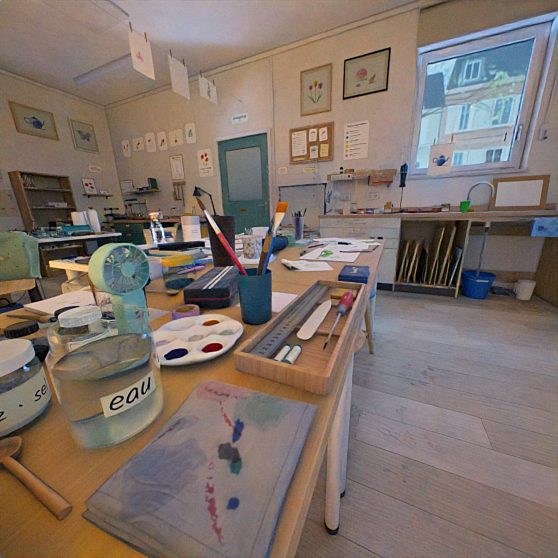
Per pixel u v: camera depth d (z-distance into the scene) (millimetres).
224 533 131
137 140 4458
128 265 323
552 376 1317
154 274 695
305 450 183
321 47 2884
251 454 175
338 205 3269
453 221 2764
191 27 2704
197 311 423
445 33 2401
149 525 135
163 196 4548
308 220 3497
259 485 154
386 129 2824
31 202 3760
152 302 505
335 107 2984
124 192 4956
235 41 2940
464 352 1556
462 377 1327
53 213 4014
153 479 159
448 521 717
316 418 212
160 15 2532
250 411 208
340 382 257
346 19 2644
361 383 1299
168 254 936
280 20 2636
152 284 638
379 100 2781
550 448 926
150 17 2554
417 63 2665
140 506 144
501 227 2593
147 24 2647
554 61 2171
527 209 2441
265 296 383
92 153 4467
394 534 691
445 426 1030
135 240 4165
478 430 1008
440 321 1994
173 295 538
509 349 1578
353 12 2553
